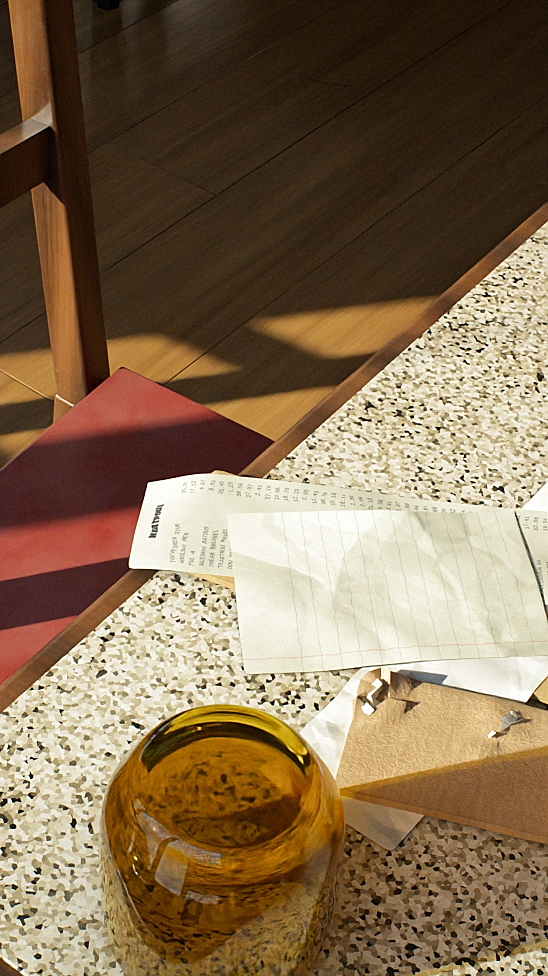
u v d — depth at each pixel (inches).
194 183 86.25
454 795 23.78
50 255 44.82
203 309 78.71
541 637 26.05
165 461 44.64
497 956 22.11
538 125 92.59
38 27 40.15
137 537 27.27
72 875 22.66
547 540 27.78
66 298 45.47
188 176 86.69
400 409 30.03
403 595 26.56
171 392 46.66
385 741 24.43
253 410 73.77
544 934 22.39
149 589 26.56
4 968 21.60
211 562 26.87
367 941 22.19
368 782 23.88
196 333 77.39
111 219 83.54
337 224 84.34
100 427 45.46
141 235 82.69
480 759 24.26
